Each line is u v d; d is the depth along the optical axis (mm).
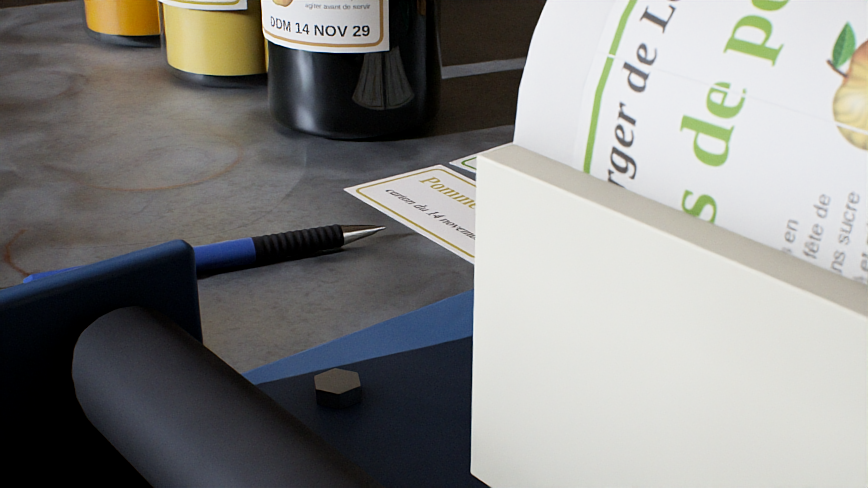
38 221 465
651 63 187
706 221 181
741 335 170
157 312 287
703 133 179
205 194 491
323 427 312
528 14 780
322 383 323
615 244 186
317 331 384
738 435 176
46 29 746
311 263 431
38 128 568
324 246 436
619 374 193
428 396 326
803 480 168
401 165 522
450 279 419
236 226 461
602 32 195
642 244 181
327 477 222
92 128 568
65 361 286
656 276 180
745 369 171
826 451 163
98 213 472
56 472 292
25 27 752
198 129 566
